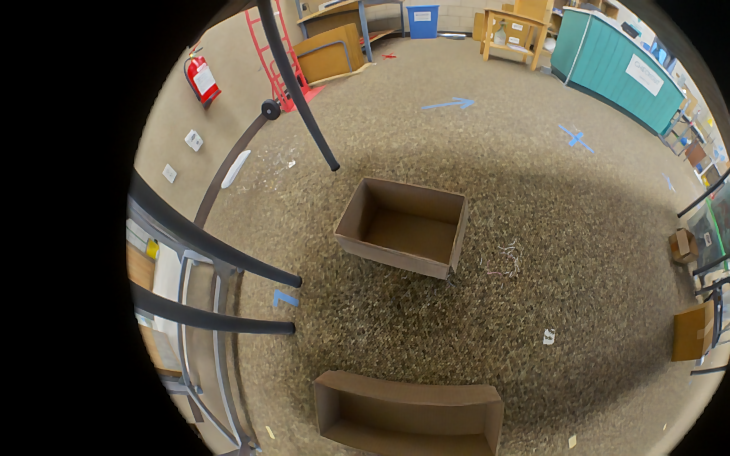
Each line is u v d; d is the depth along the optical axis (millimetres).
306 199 601
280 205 592
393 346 422
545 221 576
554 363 395
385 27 1829
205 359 251
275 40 157
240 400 237
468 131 752
